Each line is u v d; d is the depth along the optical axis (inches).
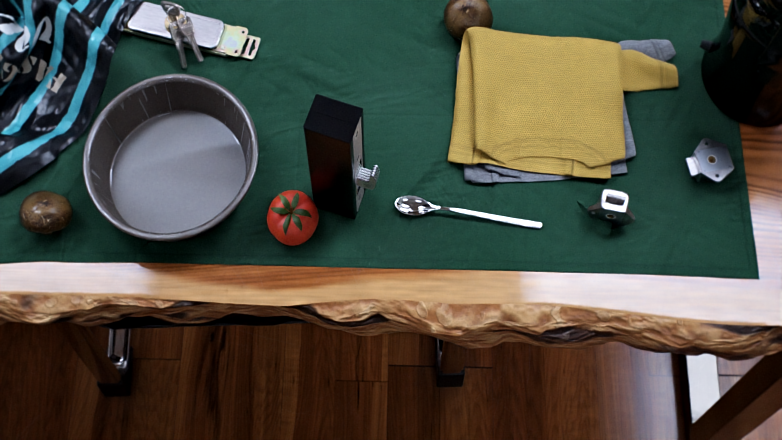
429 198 47.95
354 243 47.13
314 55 50.92
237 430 74.35
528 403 74.93
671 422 74.30
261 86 50.31
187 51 51.09
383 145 49.03
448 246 47.03
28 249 47.12
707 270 46.48
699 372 73.67
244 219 47.58
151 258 46.91
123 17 51.06
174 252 47.01
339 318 46.09
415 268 46.64
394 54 50.94
